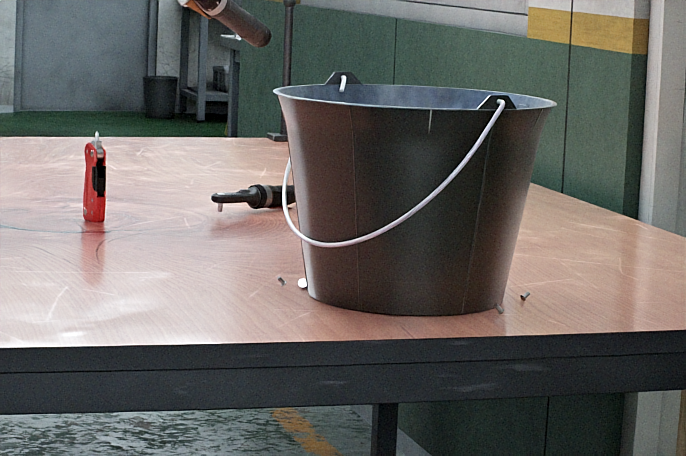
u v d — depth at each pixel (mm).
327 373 1776
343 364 1769
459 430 3600
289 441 4010
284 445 3975
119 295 1943
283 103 1929
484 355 1813
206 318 1842
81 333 1741
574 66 3036
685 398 3299
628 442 2899
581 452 3014
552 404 3138
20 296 1910
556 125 3116
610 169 2901
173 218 2519
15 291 1937
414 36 3858
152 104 11550
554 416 3129
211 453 3882
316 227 1923
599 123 2941
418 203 1855
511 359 1824
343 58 4381
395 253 1875
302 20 4751
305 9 4721
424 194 1852
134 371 1716
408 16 3957
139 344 1705
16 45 11638
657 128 2795
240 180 2969
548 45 3145
